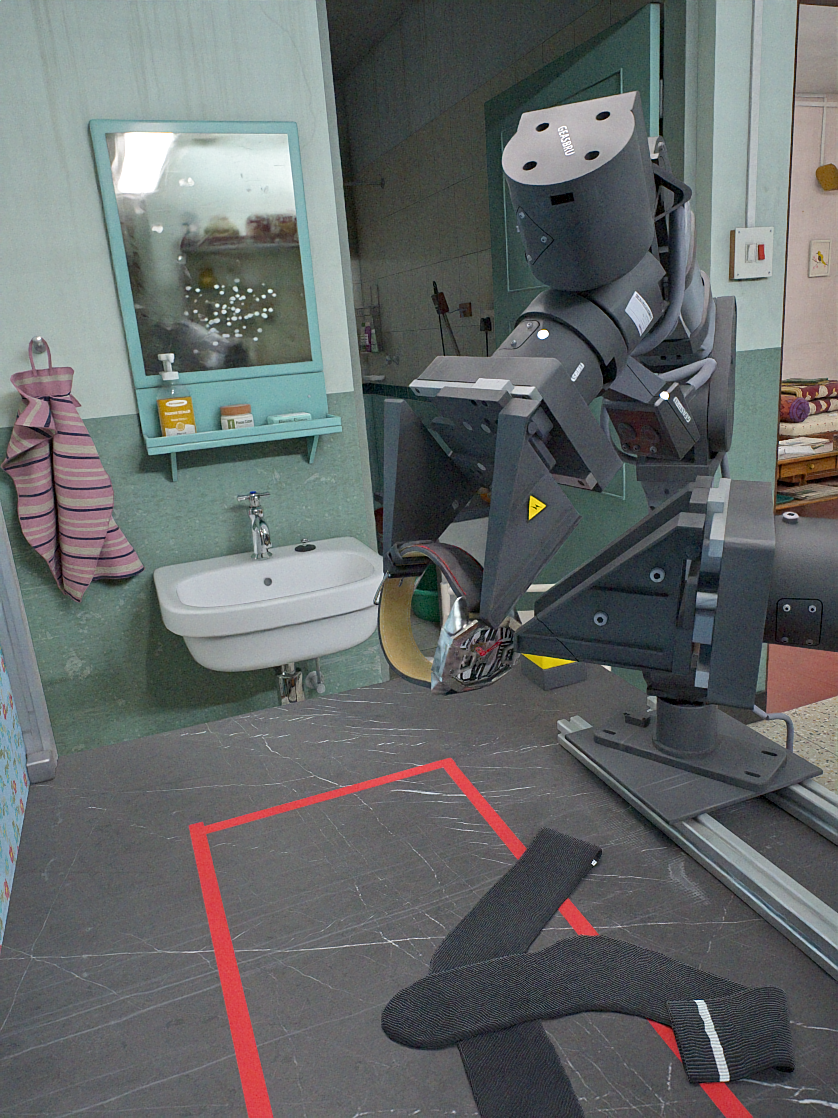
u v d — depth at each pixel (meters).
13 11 1.447
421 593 3.544
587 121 0.364
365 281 4.858
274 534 1.847
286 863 0.785
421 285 4.055
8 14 1.446
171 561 1.776
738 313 2.170
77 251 1.572
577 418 0.377
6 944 0.706
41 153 1.513
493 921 0.682
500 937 0.664
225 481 1.778
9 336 1.563
